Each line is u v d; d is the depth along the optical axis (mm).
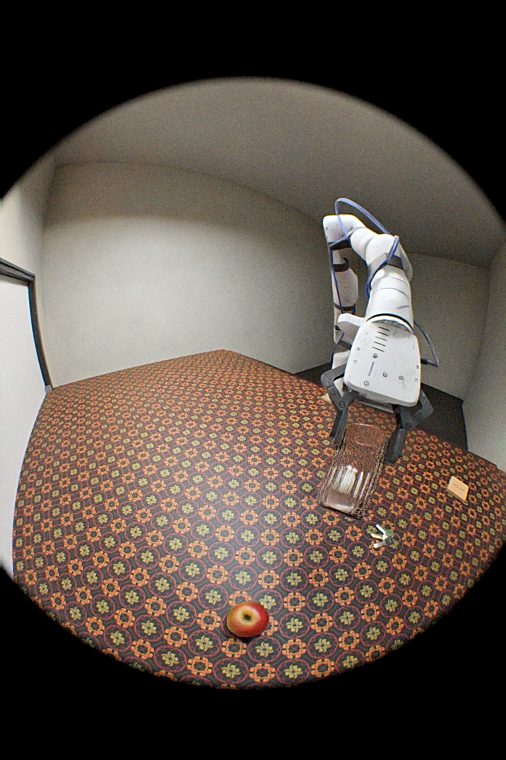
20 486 296
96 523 303
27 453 412
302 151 883
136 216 1165
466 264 1750
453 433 1615
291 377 1112
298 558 288
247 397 885
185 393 897
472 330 2033
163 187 1161
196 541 318
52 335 1101
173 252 1499
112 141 534
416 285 2704
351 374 223
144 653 91
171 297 1655
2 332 363
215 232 1645
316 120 504
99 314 1312
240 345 2333
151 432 628
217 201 1504
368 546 285
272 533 343
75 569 189
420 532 275
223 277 1894
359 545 293
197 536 329
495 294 1156
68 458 453
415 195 952
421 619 96
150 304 1560
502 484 269
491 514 210
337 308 666
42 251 804
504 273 791
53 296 1008
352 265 3354
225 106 442
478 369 1734
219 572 262
